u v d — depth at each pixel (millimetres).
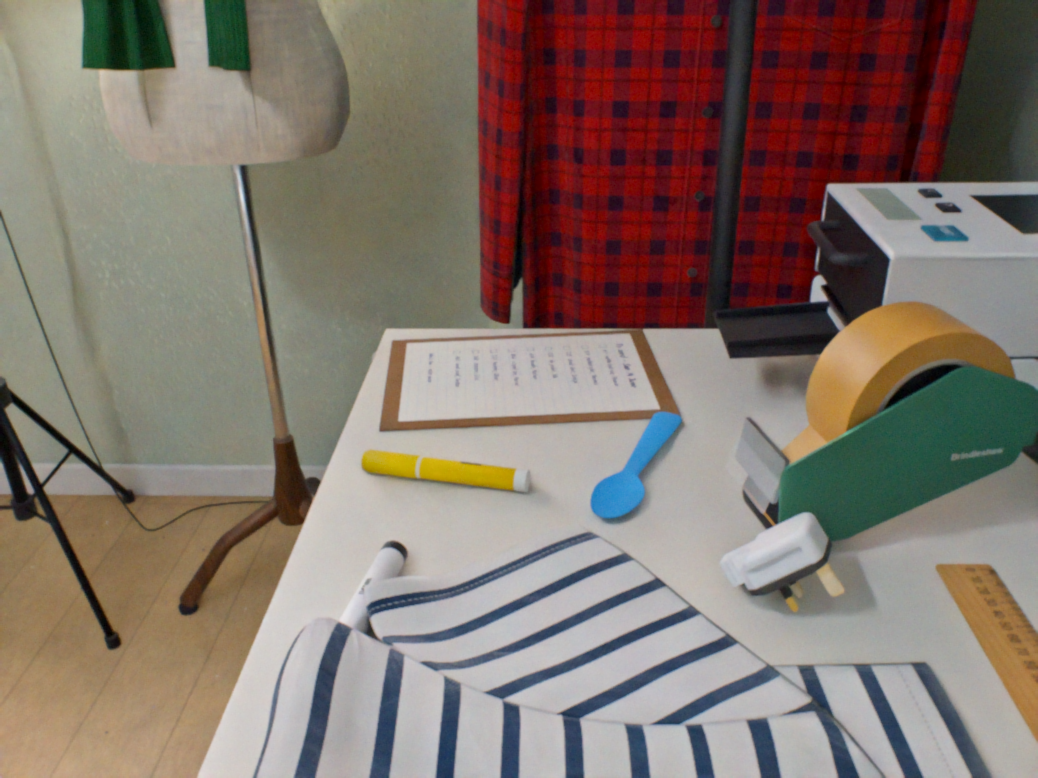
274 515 1668
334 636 466
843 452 541
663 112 965
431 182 1678
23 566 1806
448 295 1780
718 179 896
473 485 651
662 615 526
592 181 1002
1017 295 636
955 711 457
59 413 1945
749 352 718
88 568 1797
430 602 530
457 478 649
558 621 522
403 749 429
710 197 1006
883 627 520
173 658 1575
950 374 532
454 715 447
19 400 1644
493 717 450
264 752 400
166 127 1266
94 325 1844
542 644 505
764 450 561
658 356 837
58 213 1738
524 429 725
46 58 1606
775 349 719
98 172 1697
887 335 541
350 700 439
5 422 1559
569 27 940
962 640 510
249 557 1817
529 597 541
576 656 495
